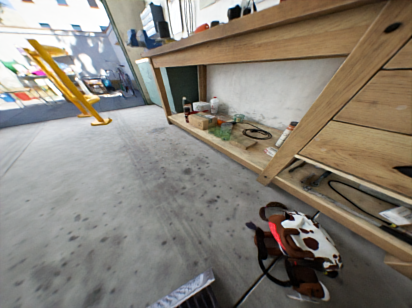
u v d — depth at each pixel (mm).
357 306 380
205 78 1473
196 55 653
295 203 665
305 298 393
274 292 409
